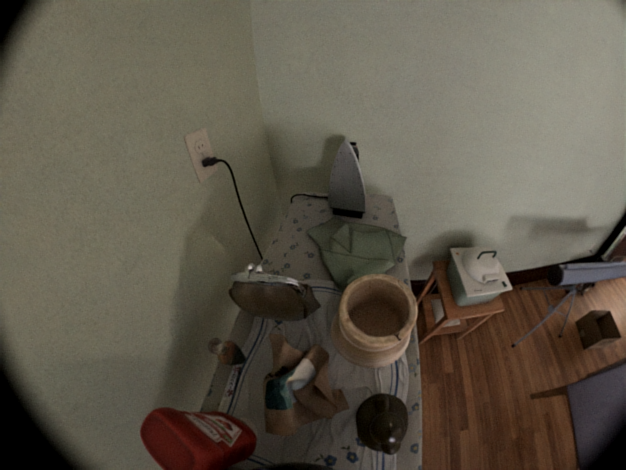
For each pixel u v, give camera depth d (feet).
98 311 0.361
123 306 0.506
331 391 0.615
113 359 0.341
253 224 1.995
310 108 1.922
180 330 0.856
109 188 0.497
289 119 2.020
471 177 2.089
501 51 1.119
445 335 2.856
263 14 1.293
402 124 1.889
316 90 1.797
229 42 1.152
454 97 1.592
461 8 0.980
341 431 0.476
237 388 0.626
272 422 0.447
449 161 2.032
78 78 0.221
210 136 1.231
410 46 1.380
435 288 3.527
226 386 0.623
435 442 1.213
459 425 1.332
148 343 0.584
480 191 2.175
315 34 1.430
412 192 2.362
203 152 1.162
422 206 2.463
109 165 0.486
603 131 0.946
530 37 0.866
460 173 2.091
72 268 0.284
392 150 2.084
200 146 1.116
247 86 1.603
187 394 0.696
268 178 2.327
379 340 0.609
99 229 0.443
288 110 1.957
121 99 0.471
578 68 0.738
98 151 0.416
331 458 0.359
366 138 2.048
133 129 0.589
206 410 0.482
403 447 0.370
